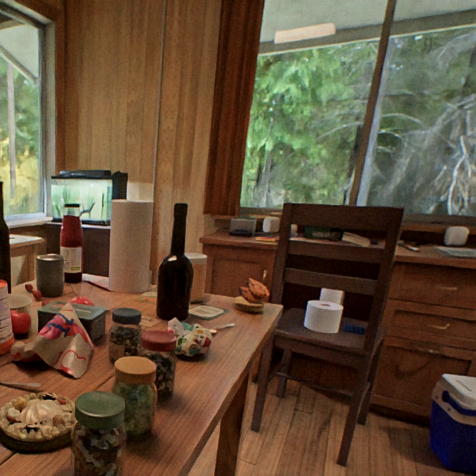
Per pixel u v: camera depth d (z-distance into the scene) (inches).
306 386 96.77
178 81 113.92
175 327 30.50
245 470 68.68
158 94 116.89
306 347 71.64
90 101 129.87
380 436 78.15
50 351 29.02
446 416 68.95
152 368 20.60
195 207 119.12
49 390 26.16
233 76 103.53
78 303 38.20
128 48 119.49
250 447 74.52
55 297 46.54
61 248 51.98
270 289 90.94
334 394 93.34
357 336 71.32
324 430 79.87
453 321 74.48
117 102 125.01
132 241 46.88
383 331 73.82
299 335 71.69
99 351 32.11
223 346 33.32
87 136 133.21
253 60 100.00
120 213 46.56
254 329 37.16
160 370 24.51
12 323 34.10
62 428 20.78
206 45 108.03
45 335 28.76
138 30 116.79
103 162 132.15
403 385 80.88
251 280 42.57
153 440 21.27
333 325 72.27
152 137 121.48
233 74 103.45
